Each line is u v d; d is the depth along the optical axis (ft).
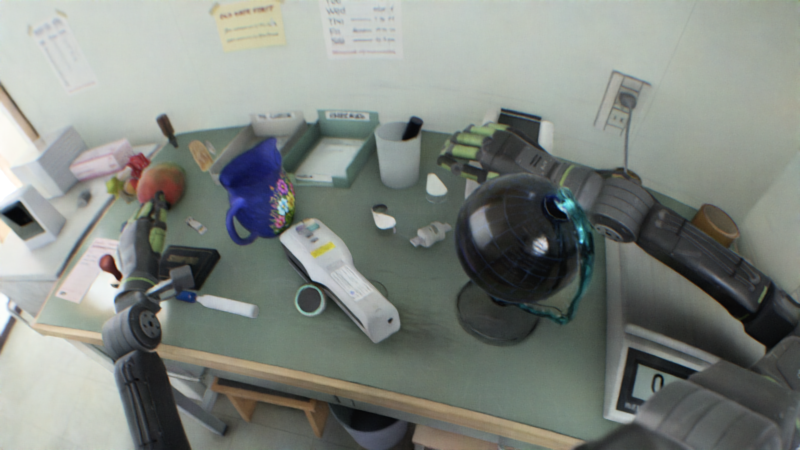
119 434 4.171
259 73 1.665
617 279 1.457
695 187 1.757
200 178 1.896
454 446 3.544
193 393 3.885
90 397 4.317
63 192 1.970
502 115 1.608
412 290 1.612
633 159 1.776
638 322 1.265
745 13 0.655
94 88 1.551
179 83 1.677
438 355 1.525
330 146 1.917
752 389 0.669
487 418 1.457
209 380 4.078
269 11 1.218
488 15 1.175
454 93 1.712
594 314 1.595
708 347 1.248
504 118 1.599
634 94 1.322
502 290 1.152
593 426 1.451
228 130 2.063
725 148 1.400
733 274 1.011
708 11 0.738
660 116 1.423
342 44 1.456
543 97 1.591
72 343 3.132
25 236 1.691
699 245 1.032
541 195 0.941
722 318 1.291
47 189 1.901
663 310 1.286
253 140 1.978
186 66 1.544
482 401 1.474
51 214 1.714
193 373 3.744
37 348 4.584
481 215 1.011
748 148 1.313
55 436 4.162
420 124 1.450
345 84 1.747
